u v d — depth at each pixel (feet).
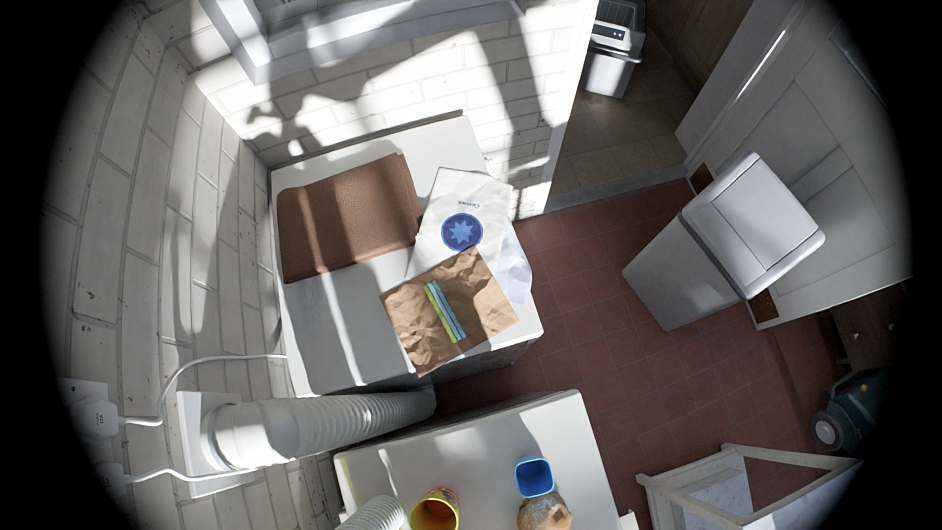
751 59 4.145
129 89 1.457
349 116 2.955
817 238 2.734
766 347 5.039
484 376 5.100
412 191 2.880
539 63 2.987
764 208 3.021
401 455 2.276
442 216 2.847
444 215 2.853
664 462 4.570
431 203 2.882
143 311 1.357
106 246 1.211
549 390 5.004
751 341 5.088
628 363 5.085
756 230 3.102
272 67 2.426
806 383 4.786
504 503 2.154
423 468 2.245
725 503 3.621
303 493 2.184
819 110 3.157
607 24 5.427
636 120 6.563
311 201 2.866
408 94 2.934
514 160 4.298
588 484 2.174
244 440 1.447
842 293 3.413
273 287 2.765
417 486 2.204
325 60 2.412
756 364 4.959
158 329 1.425
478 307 2.602
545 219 5.895
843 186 3.158
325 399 2.077
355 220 2.798
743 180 3.109
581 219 5.879
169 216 1.689
